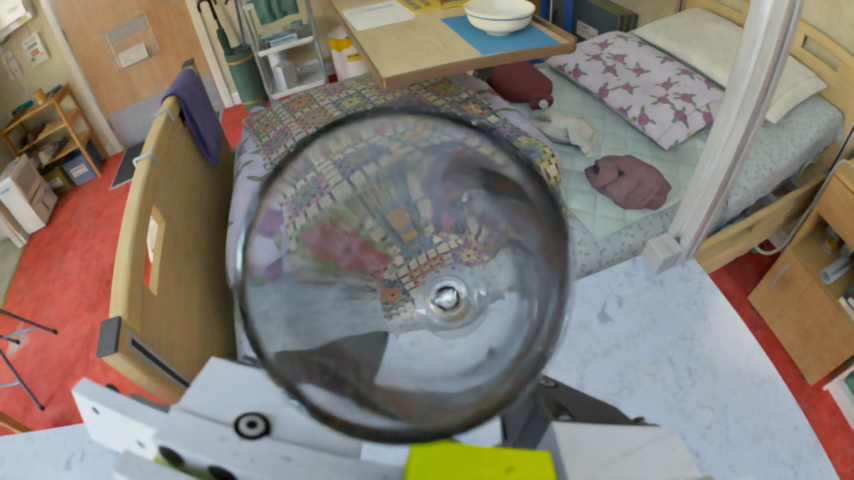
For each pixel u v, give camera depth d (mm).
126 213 566
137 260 530
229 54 2319
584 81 1203
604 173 882
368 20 922
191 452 64
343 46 2426
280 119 1039
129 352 435
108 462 362
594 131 1061
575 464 83
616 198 881
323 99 1060
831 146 990
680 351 415
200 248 835
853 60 771
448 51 744
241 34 2249
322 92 1089
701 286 469
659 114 1001
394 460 374
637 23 1869
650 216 869
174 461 65
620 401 389
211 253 898
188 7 2121
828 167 1025
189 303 694
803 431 312
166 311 592
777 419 332
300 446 74
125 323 453
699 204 421
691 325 435
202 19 2221
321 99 1062
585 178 964
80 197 2249
